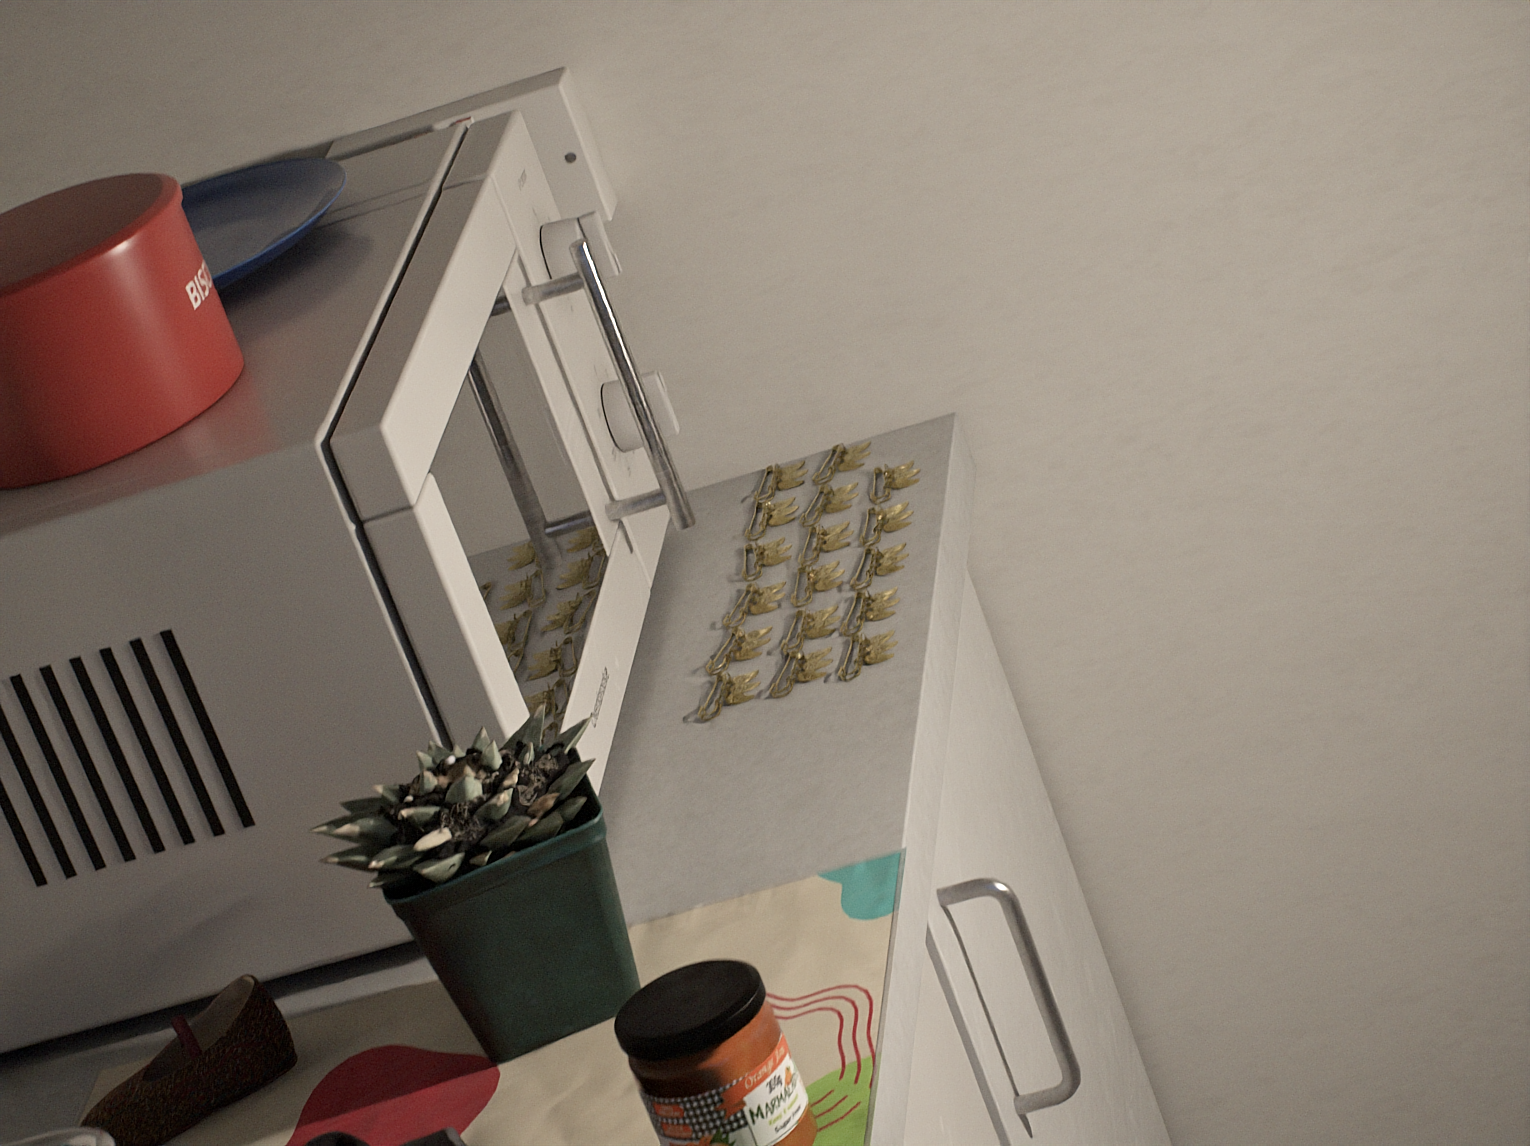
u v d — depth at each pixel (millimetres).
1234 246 2538
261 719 2115
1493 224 2519
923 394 2591
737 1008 1830
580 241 2345
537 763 2032
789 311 2577
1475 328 2546
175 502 2072
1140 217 2535
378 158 2459
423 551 2072
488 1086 2021
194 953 2172
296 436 2069
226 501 2070
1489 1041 2736
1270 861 2697
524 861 1991
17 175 2581
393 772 2121
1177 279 2549
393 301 2215
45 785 2140
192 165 2570
